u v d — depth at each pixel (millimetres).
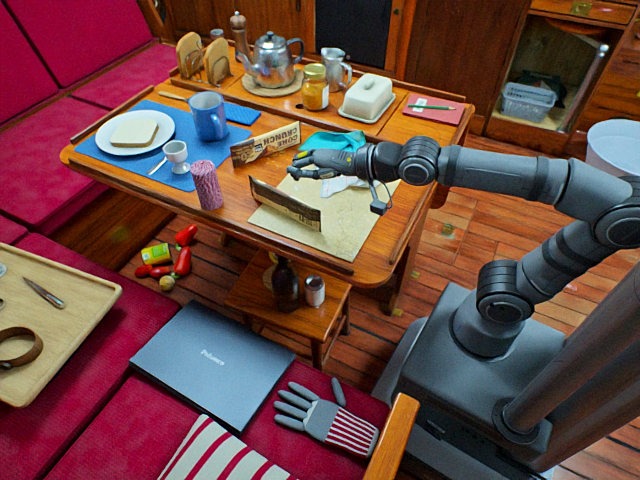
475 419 839
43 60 1697
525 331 948
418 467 1115
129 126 1051
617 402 688
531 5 1809
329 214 876
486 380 872
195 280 1682
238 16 1230
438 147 663
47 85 1712
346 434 851
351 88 1101
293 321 1078
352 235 837
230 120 1104
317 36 2383
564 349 615
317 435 850
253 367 950
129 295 1102
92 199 1436
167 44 2097
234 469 743
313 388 940
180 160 931
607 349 541
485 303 796
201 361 956
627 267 1727
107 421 894
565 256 680
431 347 921
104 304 985
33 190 1362
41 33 1661
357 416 898
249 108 1151
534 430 801
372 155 684
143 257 1671
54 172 1417
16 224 1279
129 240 1687
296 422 865
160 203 913
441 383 868
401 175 671
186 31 2800
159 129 1066
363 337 1516
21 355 879
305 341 1506
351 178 930
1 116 1595
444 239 1828
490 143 2286
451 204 1972
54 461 865
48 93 1723
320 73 1060
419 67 2219
